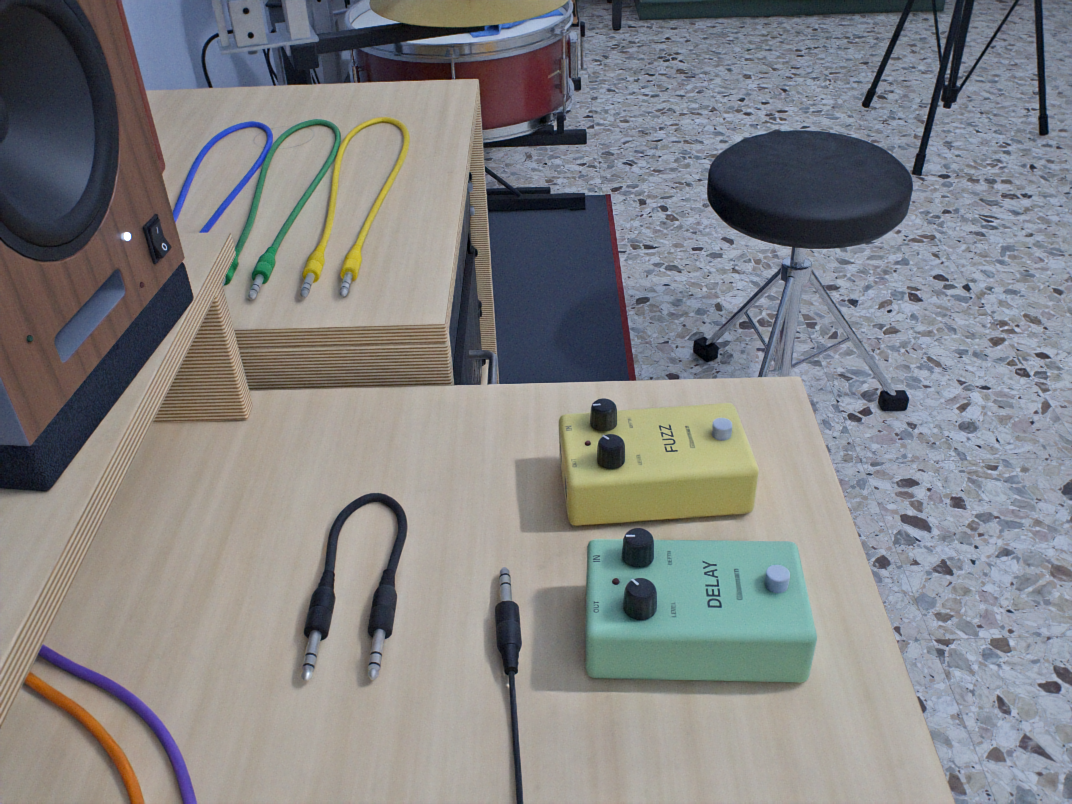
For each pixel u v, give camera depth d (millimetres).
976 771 1285
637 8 4020
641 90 3319
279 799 473
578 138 1599
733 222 1572
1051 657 1425
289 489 651
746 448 606
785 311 1713
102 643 552
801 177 1566
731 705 507
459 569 589
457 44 1463
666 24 3897
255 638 552
